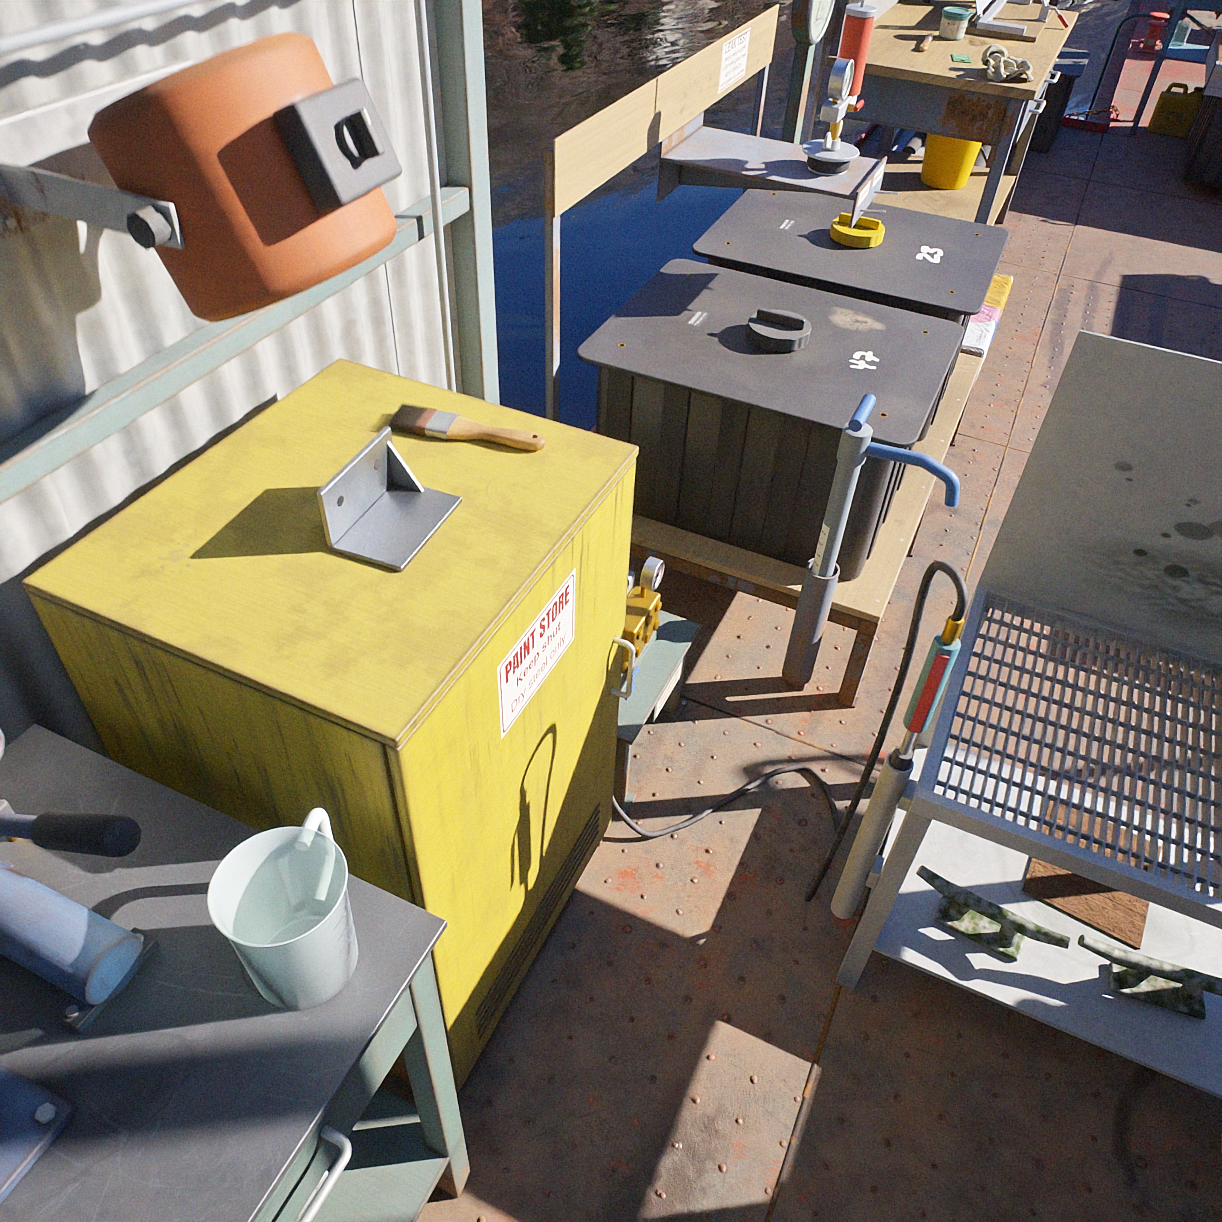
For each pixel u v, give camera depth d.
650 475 2.229
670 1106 1.636
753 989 1.791
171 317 1.264
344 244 0.922
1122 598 1.653
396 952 0.973
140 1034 0.904
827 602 2.053
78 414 1.132
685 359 2.076
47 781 1.104
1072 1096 1.676
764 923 1.889
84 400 1.154
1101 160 5.281
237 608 1.065
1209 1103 1.677
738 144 2.302
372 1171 1.373
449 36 1.547
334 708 0.967
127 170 0.873
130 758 1.268
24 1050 0.889
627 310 2.230
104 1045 0.895
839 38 3.290
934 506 2.908
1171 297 4.043
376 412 1.363
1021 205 4.741
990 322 3.138
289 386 1.518
